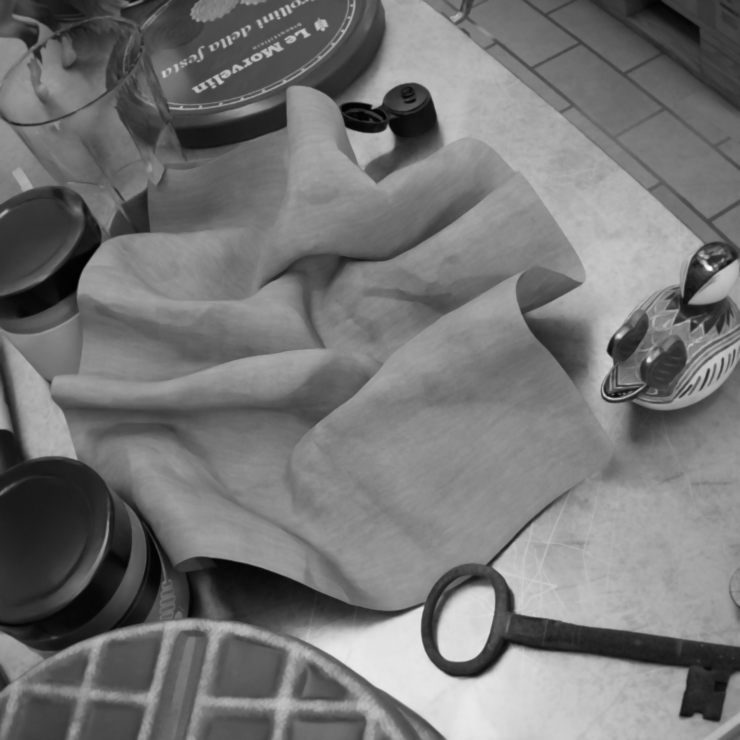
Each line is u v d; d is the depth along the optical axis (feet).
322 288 1.601
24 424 1.642
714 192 5.147
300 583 1.350
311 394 1.422
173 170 1.618
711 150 5.322
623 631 1.169
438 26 1.974
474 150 1.526
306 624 1.313
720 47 5.240
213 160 1.629
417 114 1.756
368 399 1.246
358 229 1.457
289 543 1.277
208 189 1.665
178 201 1.662
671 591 1.210
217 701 0.883
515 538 1.309
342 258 1.597
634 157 5.429
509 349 1.173
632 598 1.219
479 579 1.289
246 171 1.686
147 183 1.650
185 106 1.933
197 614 1.361
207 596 1.373
